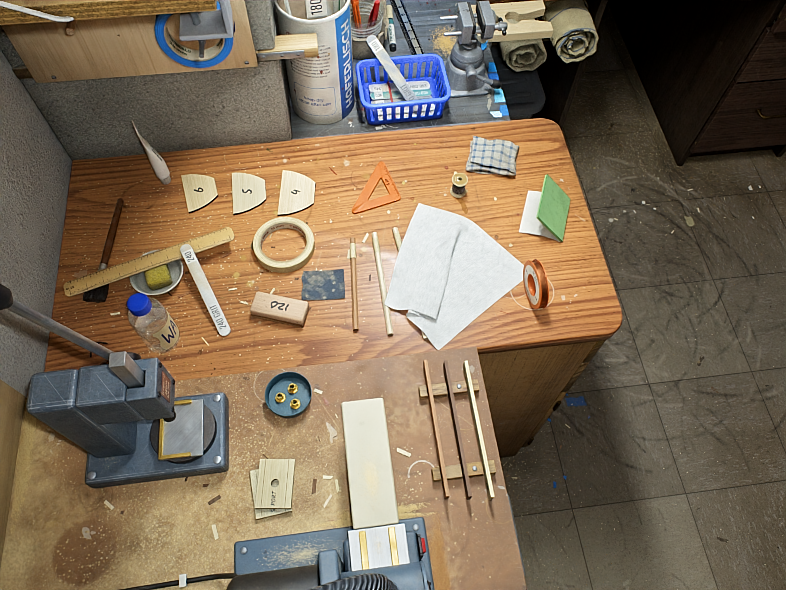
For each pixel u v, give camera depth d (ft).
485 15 3.745
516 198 3.718
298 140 3.894
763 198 7.026
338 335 3.288
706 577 5.208
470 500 2.648
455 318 3.341
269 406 2.774
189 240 3.418
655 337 6.211
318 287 3.412
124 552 2.531
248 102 3.581
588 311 3.379
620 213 6.897
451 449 2.746
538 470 5.588
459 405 2.839
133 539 2.554
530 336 3.305
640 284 6.487
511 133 3.951
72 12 1.965
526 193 3.737
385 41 4.346
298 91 3.802
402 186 3.744
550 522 5.386
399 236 3.547
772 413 5.871
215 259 3.488
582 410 5.851
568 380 4.022
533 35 4.355
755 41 5.722
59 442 2.731
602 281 3.467
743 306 6.389
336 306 3.366
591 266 3.510
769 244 6.743
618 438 5.735
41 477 2.661
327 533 2.540
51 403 2.083
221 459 2.612
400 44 4.335
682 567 5.240
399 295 3.387
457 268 3.469
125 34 3.057
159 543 2.549
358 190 3.725
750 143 6.921
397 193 3.704
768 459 5.671
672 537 5.348
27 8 1.926
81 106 3.447
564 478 5.560
